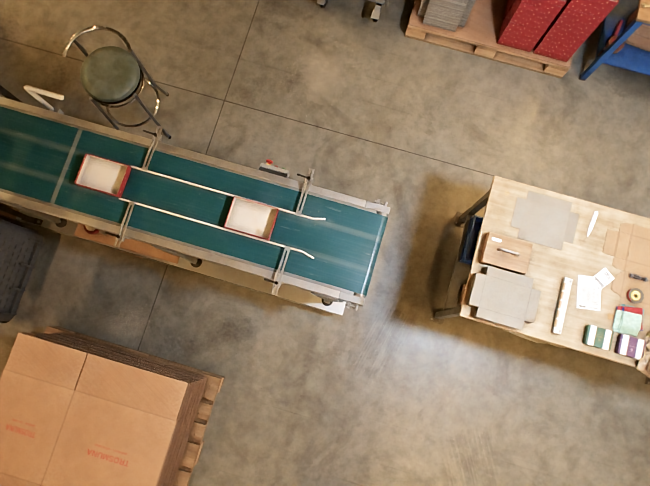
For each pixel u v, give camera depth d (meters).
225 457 3.485
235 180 2.892
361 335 3.620
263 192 2.881
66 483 2.863
